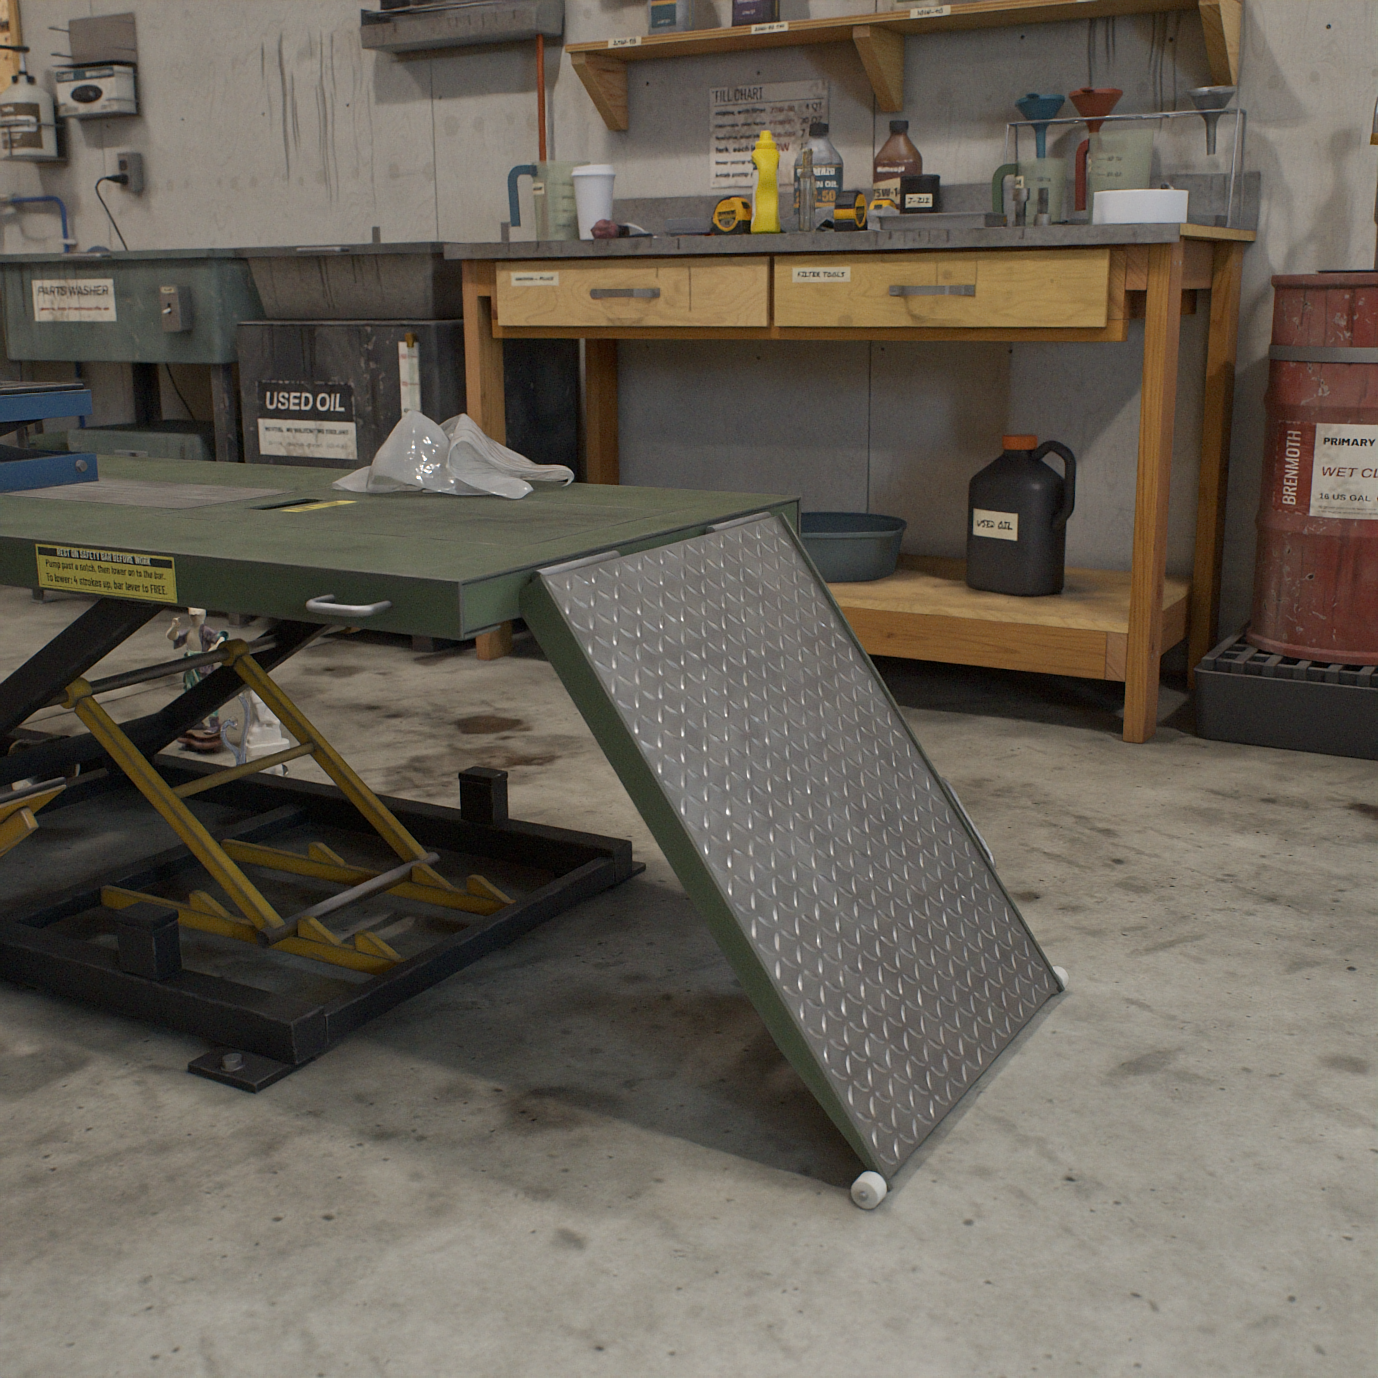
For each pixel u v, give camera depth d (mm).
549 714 3253
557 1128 1645
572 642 1561
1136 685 2980
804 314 3147
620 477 4127
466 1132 1639
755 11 3518
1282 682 2916
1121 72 3325
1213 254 3210
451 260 3667
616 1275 1398
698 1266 1410
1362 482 2851
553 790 2758
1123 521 3507
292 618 1611
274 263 3829
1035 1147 1599
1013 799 2683
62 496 2152
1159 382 2851
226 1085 1742
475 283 3539
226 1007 1792
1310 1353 1287
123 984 1875
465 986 1983
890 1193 1520
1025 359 3544
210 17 4501
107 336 4135
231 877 2027
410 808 2463
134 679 2195
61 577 1772
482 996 1955
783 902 1605
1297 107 3174
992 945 1862
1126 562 3521
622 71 3866
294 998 1955
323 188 4422
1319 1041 1816
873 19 3350
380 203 4335
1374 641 2905
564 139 4013
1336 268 3196
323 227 4449
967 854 1923
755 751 1701
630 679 1602
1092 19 3332
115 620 1864
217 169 4599
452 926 2171
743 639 1792
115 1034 1865
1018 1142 1608
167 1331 1329
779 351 3835
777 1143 1611
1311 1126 1633
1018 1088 1717
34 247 5038
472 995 1958
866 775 1843
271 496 2134
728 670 1740
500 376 3647
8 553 1809
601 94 3807
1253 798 2675
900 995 1676
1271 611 3015
